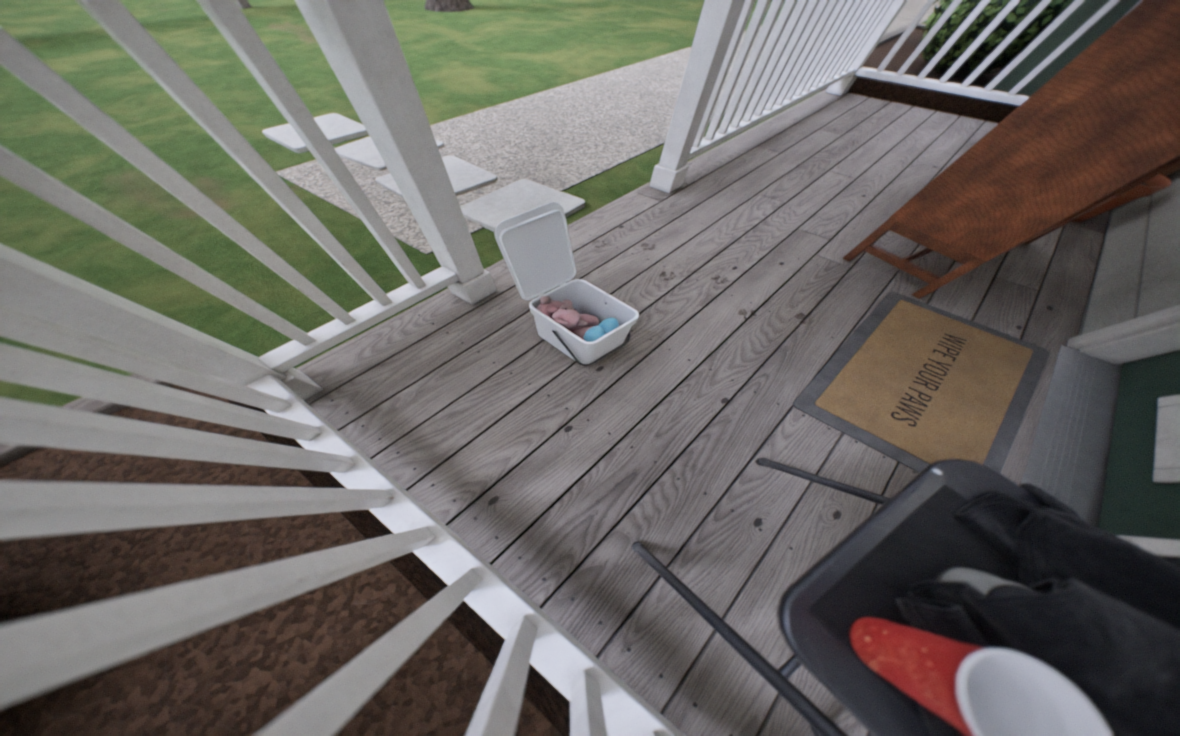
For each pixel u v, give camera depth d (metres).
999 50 1.797
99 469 0.701
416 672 0.530
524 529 0.724
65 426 0.275
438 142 1.770
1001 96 1.902
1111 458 0.813
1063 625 0.227
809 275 1.209
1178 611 0.262
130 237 0.479
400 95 0.558
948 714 0.208
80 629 0.164
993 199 0.876
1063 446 0.846
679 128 1.276
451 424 0.859
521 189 1.515
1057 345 1.040
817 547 0.712
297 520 0.652
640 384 0.937
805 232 1.360
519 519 0.735
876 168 1.680
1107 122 0.692
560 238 0.796
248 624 0.561
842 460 0.821
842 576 0.318
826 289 1.168
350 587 0.592
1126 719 0.202
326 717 0.201
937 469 0.379
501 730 0.280
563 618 0.637
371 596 0.585
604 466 0.803
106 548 0.620
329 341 0.834
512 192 1.499
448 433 0.845
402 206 1.457
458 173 1.588
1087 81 0.683
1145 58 0.626
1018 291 1.177
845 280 1.196
